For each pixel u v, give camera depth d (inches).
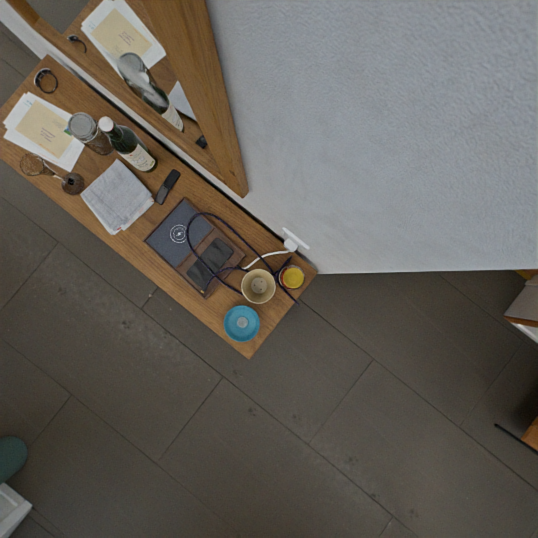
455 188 8.15
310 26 6.87
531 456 70.07
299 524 69.18
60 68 40.15
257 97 11.47
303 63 8.07
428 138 7.29
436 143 7.25
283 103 10.53
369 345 70.62
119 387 69.89
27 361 69.99
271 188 21.82
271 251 39.56
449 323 70.92
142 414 69.72
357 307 70.90
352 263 24.50
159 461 69.46
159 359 70.17
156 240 39.07
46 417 69.60
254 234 39.62
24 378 69.86
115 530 68.89
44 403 69.70
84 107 40.01
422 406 70.26
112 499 69.08
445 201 8.94
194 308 39.26
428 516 69.45
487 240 9.18
